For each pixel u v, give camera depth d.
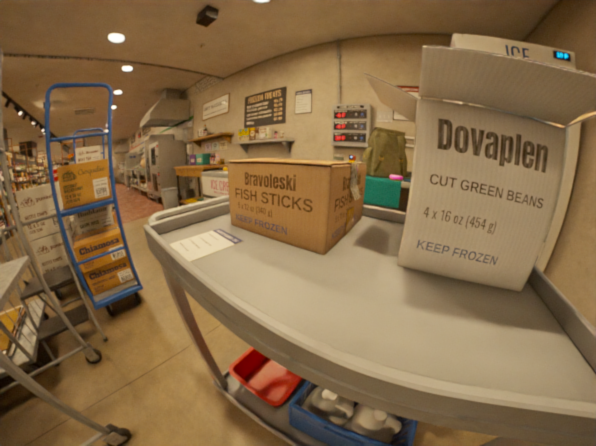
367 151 1.408
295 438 0.354
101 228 0.947
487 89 0.118
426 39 1.126
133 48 1.155
